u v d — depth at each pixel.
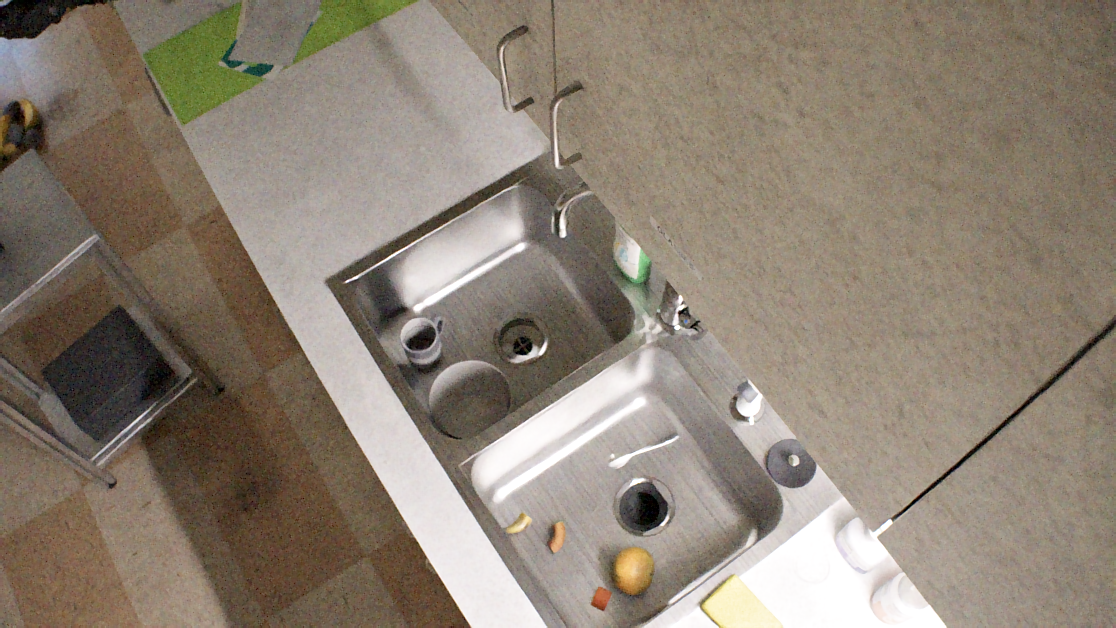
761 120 0.571
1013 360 0.471
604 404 1.619
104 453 2.274
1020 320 0.449
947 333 0.514
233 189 1.687
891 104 0.453
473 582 1.356
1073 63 0.336
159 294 2.640
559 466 1.630
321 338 1.543
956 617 0.685
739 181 0.639
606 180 0.859
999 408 0.504
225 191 1.685
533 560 1.554
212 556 2.290
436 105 1.759
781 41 0.506
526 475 1.618
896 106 0.450
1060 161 0.370
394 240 1.621
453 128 1.732
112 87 3.020
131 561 2.285
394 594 2.241
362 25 1.863
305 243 1.628
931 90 0.421
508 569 1.364
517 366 1.719
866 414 0.653
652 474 1.619
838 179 0.532
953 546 0.634
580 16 0.716
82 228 1.773
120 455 2.418
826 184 0.546
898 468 0.651
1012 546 0.562
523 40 0.849
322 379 1.509
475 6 0.910
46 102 3.007
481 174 1.683
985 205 0.429
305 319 1.560
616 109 0.754
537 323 1.757
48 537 2.315
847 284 0.585
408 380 1.704
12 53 3.129
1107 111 0.333
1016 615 0.599
